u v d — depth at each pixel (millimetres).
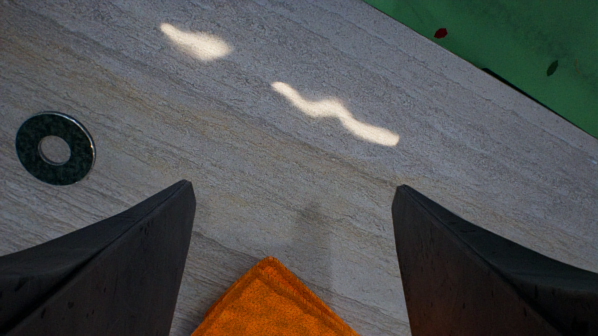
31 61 267
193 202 146
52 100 276
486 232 98
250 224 310
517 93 281
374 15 262
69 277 73
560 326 61
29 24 259
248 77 274
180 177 296
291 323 332
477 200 308
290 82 276
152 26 262
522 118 287
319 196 304
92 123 282
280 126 285
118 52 267
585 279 70
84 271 76
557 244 322
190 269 322
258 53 269
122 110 279
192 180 297
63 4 256
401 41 268
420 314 119
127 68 270
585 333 56
